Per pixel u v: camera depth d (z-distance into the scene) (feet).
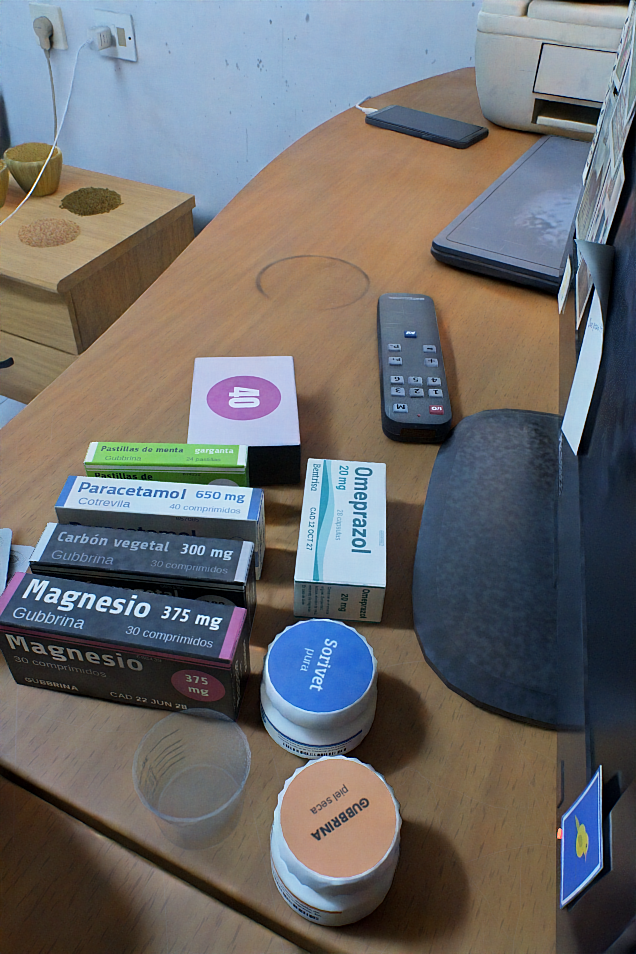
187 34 4.829
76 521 1.252
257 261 2.233
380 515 1.310
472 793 1.053
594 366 1.122
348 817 0.884
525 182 2.543
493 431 1.598
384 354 1.765
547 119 3.040
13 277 4.471
